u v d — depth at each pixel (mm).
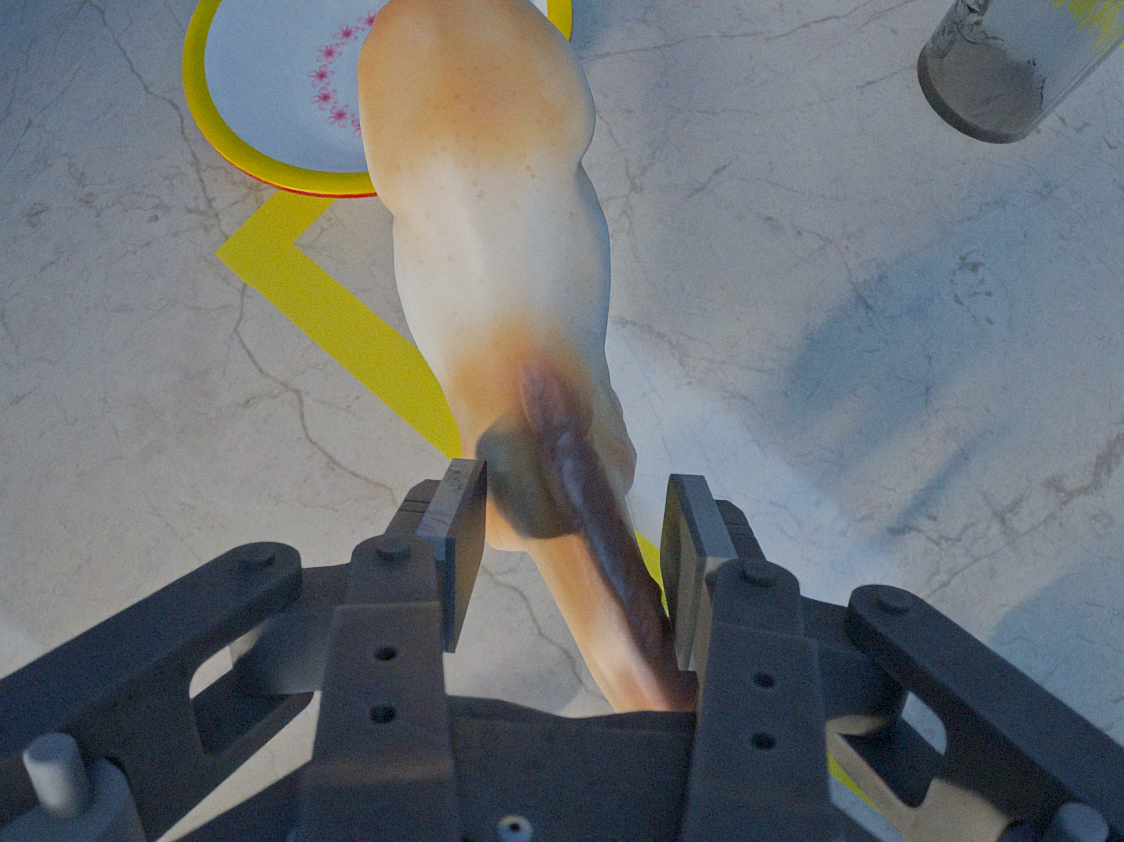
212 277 365
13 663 317
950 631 85
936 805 74
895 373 349
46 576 328
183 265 367
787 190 374
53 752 55
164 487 339
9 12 418
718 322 356
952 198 372
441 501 117
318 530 333
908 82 391
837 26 401
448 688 316
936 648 81
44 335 359
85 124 392
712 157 379
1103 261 363
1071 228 368
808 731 60
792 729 61
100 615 324
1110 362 349
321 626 92
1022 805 63
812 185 374
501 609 324
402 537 99
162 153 385
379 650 69
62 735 58
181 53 402
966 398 345
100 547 332
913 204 372
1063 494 333
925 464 338
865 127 383
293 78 387
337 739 56
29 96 399
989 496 333
